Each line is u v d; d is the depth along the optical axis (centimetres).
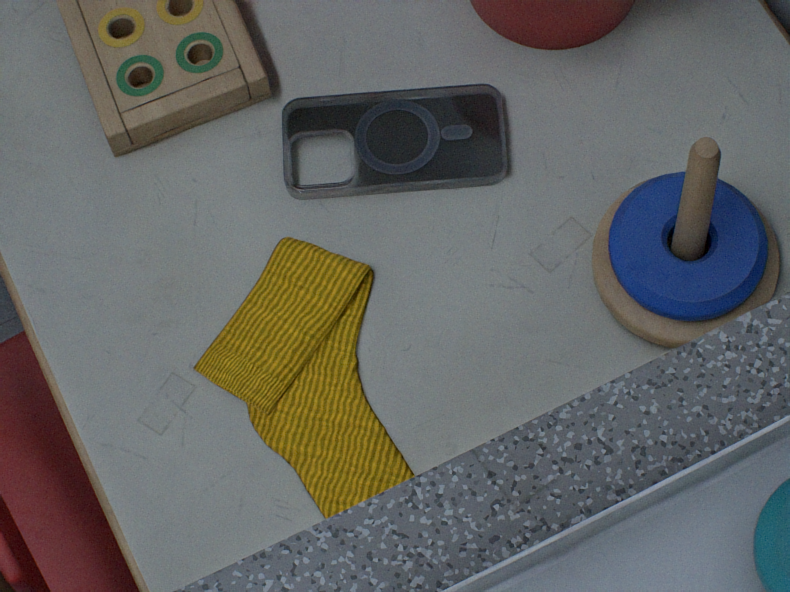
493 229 121.9
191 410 117.7
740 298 115.1
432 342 118.8
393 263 121.3
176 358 119.3
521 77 126.7
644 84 126.0
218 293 121.1
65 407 118.4
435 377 117.7
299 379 117.7
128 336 120.1
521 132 124.9
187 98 124.0
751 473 73.9
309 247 120.5
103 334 120.3
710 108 124.9
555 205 122.4
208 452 116.4
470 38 128.3
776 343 76.5
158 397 118.2
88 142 126.5
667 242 118.8
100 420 117.7
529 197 122.8
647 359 117.4
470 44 128.1
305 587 73.2
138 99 124.2
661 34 127.7
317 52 128.5
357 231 122.4
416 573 73.2
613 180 123.0
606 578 72.5
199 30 126.3
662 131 124.4
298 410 116.8
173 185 124.7
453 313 119.5
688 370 76.2
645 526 73.3
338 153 125.0
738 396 75.6
